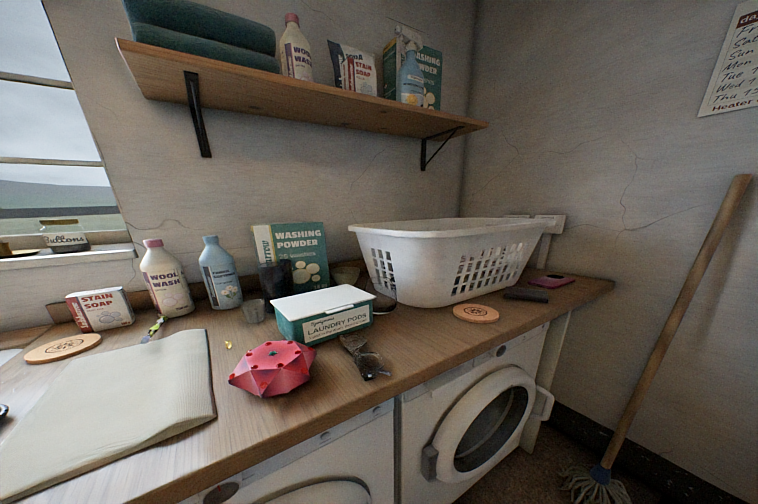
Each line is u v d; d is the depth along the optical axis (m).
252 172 0.755
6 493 0.235
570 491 0.846
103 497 0.234
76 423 0.313
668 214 0.693
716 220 0.603
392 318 0.593
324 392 0.360
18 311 0.591
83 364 0.436
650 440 0.834
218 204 0.733
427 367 0.411
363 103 0.660
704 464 0.741
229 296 0.667
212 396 0.355
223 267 0.641
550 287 0.760
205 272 0.635
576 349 0.958
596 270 0.853
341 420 0.341
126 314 0.592
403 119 0.790
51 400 0.352
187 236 0.718
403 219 1.095
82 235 0.654
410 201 1.086
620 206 0.772
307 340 0.471
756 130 0.561
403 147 0.995
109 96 0.569
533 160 0.941
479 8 0.983
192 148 0.668
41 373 0.424
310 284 0.780
